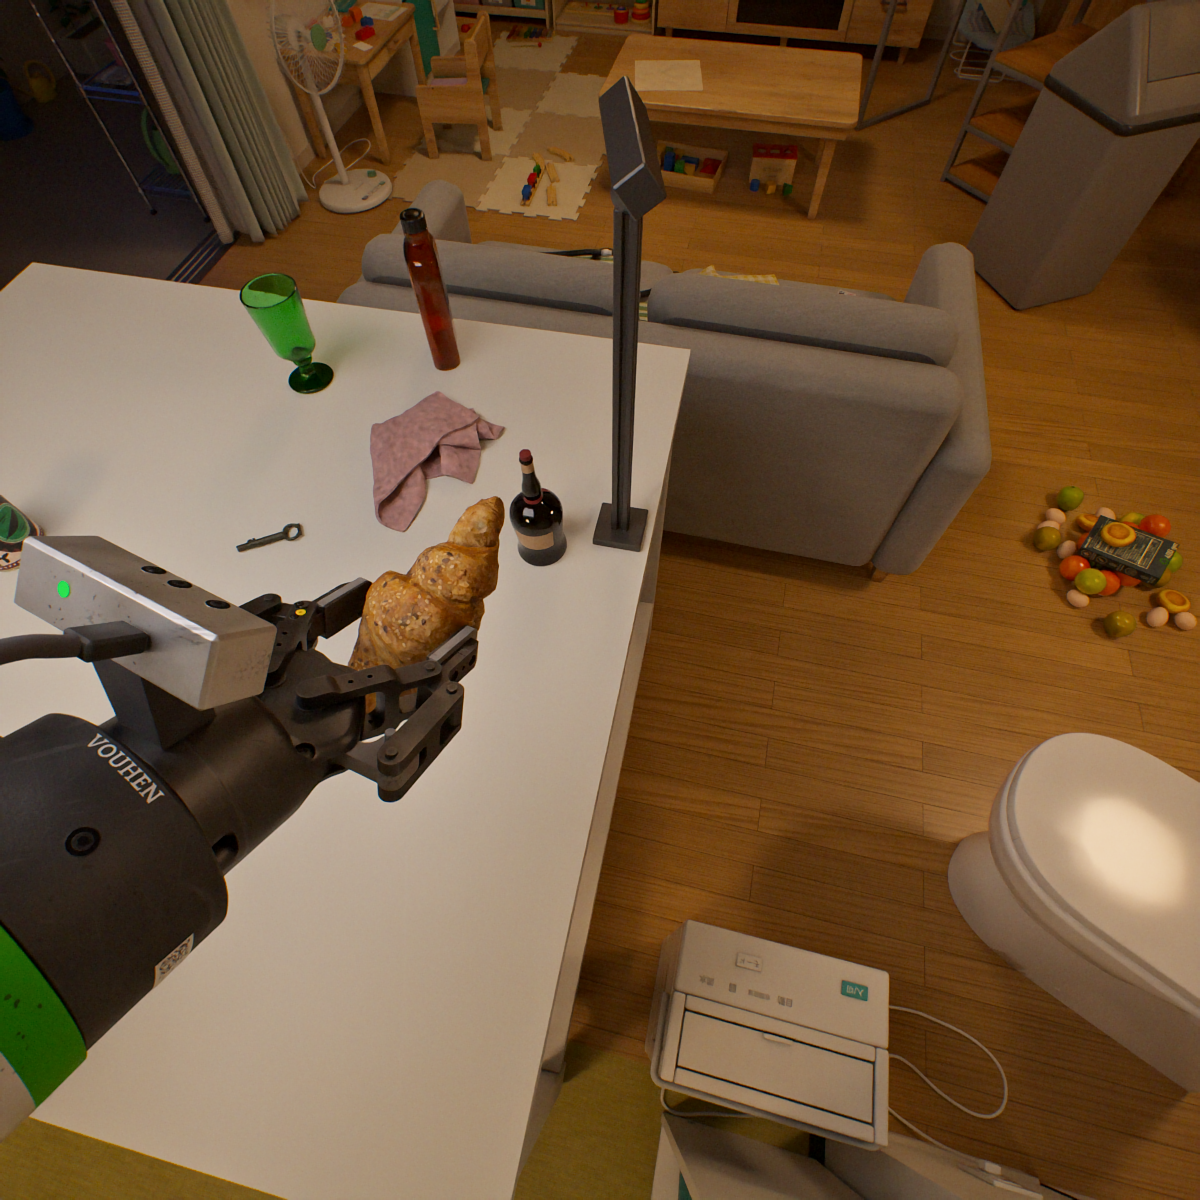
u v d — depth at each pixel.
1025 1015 1.324
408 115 3.346
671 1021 0.916
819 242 2.723
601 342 1.025
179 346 1.034
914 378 1.289
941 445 1.405
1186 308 2.471
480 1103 0.536
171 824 0.213
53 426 0.946
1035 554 1.905
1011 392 2.252
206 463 0.905
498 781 0.674
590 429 0.928
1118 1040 1.292
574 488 0.873
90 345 1.038
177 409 0.961
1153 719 1.643
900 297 2.528
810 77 2.629
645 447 0.909
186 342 1.039
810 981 0.939
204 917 0.225
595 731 0.700
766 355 1.329
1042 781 1.114
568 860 0.633
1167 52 1.886
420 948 0.595
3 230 2.846
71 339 1.046
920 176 2.980
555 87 3.469
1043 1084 1.266
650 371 0.989
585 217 2.840
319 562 0.817
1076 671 1.713
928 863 1.476
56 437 0.935
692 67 2.687
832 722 1.652
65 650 0.182
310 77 2.592
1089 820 1.079
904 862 1.478
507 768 0.681
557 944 0.596
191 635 0.196
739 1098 0.870
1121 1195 1.181
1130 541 1.747
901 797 1.553
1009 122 2.709
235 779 0.244
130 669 0.206
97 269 2.692
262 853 0.639
